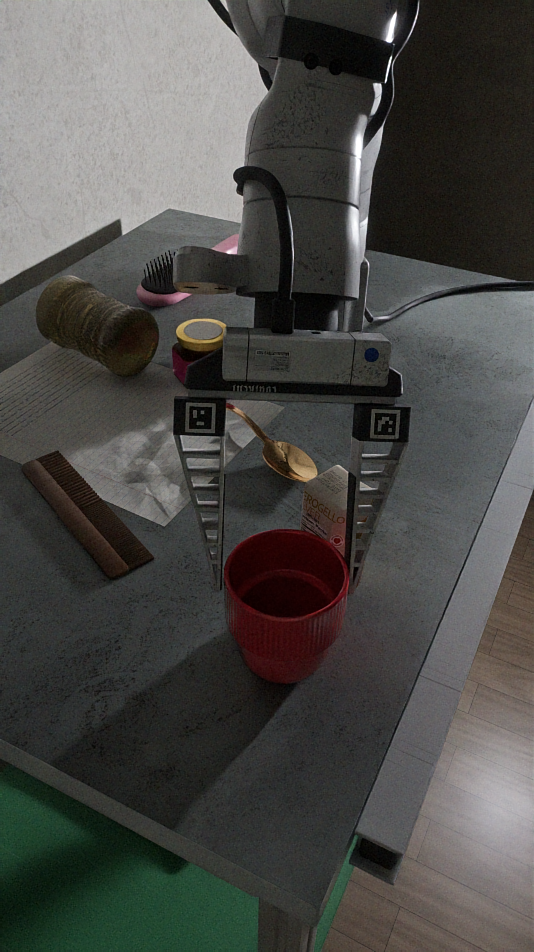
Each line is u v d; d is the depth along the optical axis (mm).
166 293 934
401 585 589
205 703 504
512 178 2615
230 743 482
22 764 491
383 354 402
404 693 513
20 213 1017
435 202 2786
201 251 409
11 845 1097
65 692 509
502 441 738
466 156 2644
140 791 456
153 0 1125
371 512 475
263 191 423
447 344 884
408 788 464
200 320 804
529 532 1959
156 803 451
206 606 569
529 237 2702
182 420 453
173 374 822
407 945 1210
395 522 645
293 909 424
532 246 2715
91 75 1057
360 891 1272
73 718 494
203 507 468
